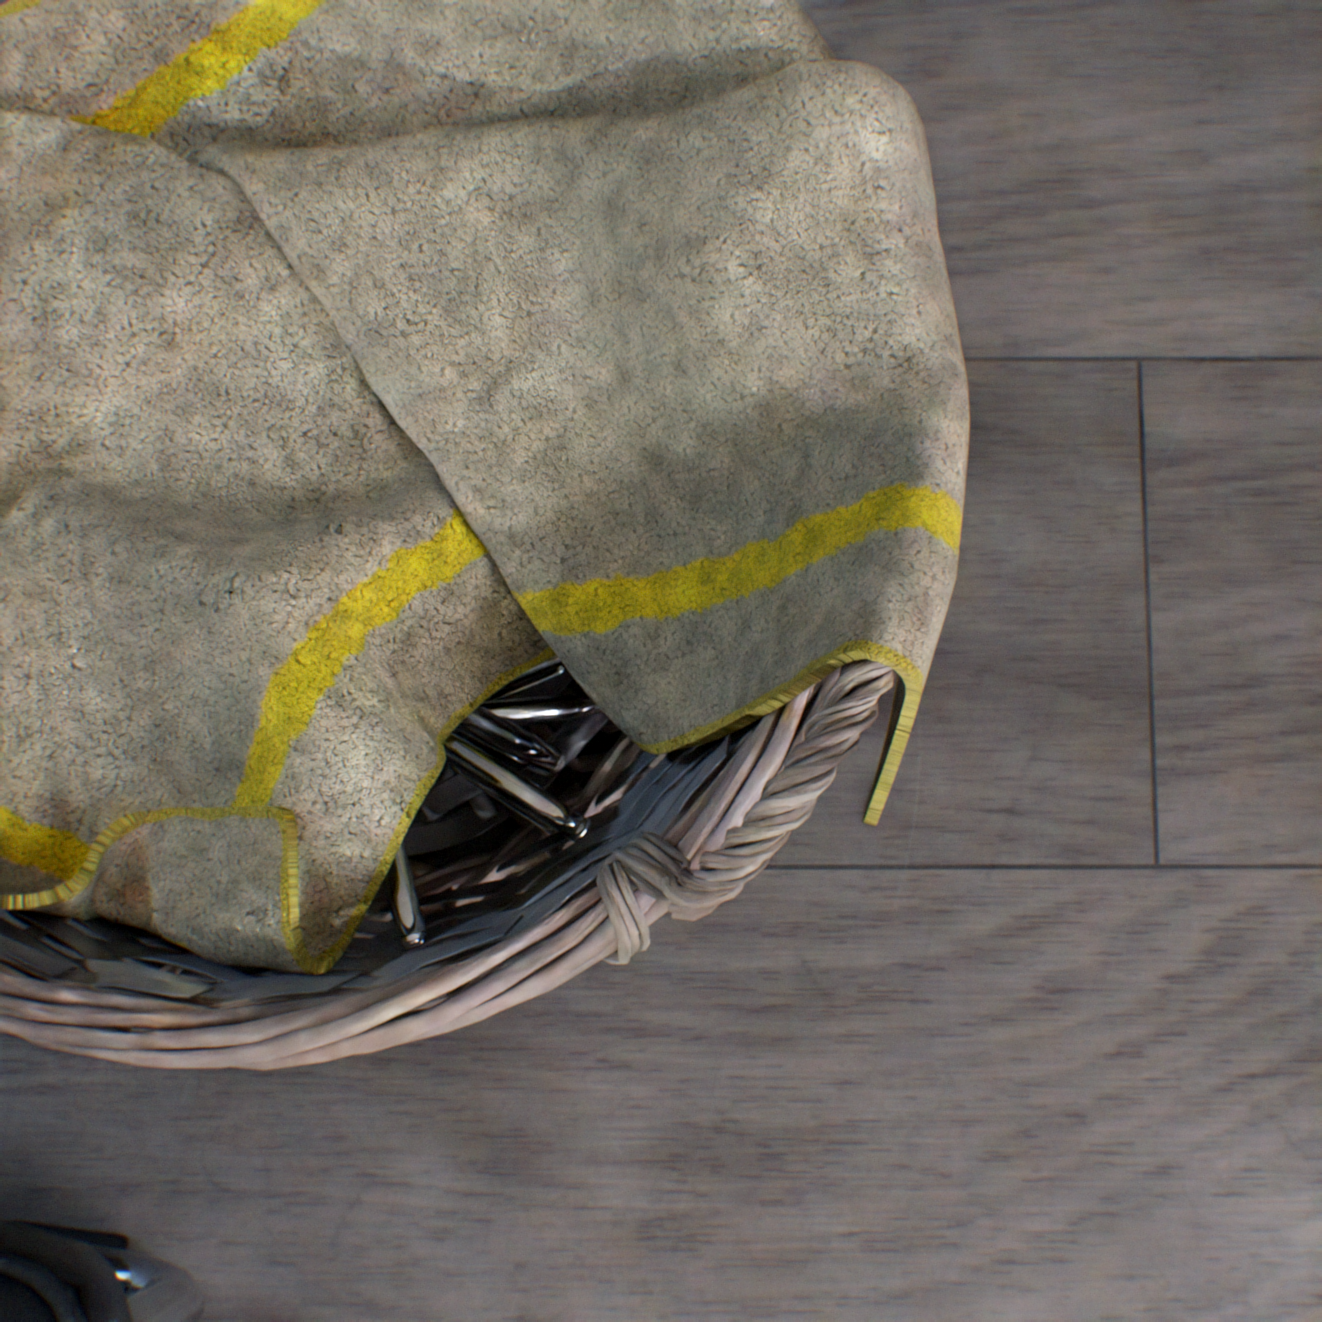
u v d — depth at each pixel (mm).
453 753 782
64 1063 825
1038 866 835
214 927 733
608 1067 824
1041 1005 827
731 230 713
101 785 766
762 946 831
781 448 728
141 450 785
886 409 700
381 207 761
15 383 770
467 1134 820
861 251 711
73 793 766
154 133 800
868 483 689
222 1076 824
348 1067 825
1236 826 837
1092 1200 816
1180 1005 826
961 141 880
